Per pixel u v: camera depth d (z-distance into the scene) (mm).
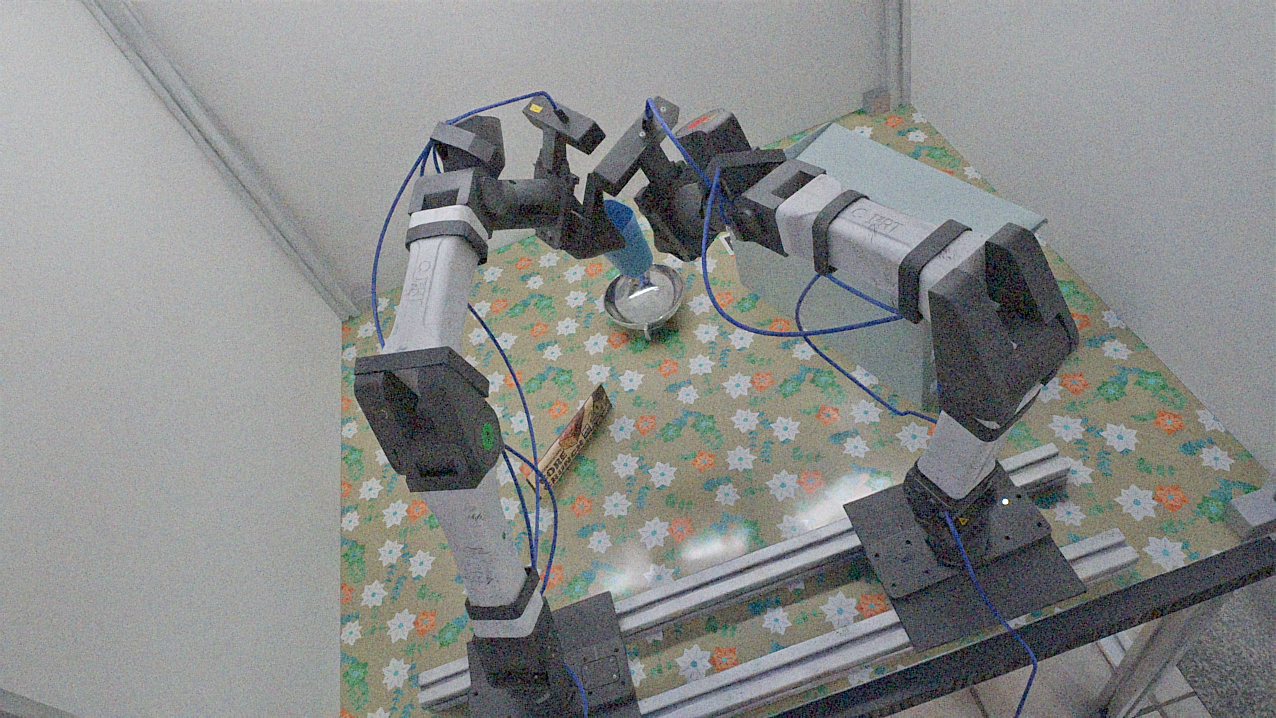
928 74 1387
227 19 1148
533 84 1336
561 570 1082
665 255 1421
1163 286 978
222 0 1129
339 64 1234
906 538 924
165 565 820
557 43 1295
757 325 1262
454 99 1321
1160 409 998
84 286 855
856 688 893
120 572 756
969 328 563
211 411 1004
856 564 979
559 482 1174
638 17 1297
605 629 964
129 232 971
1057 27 993
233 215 1262
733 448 1131
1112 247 1052
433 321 707
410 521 1202
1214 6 751
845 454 1078
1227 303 880
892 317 639
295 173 1346
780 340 1231
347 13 1183
